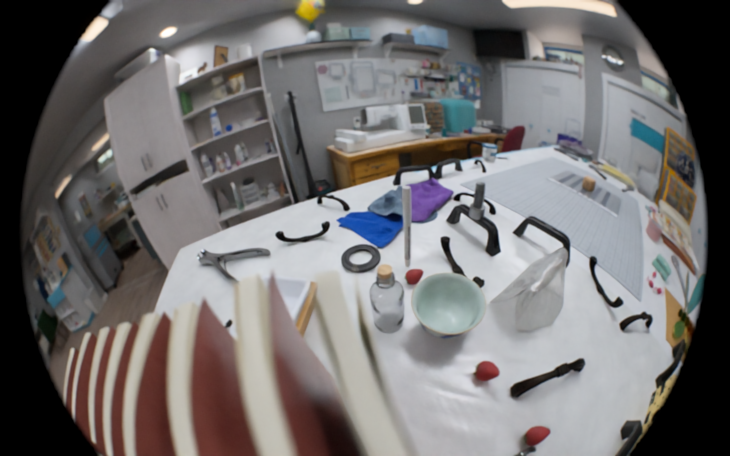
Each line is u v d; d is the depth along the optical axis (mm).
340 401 170
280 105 1726
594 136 1256
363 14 1454
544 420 106
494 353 199
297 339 126
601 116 1036
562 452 57
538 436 84
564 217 388
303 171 2171
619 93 621
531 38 1356
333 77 1746
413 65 1967
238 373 100
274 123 1621
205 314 93
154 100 873
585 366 128
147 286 1689
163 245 1459
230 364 96
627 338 109
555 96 1532
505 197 502
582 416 78
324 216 532
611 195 443
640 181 448
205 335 84
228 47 1127
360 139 1529
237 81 1257
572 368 122
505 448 100
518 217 422
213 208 1677
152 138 1021
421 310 254
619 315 147
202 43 1011
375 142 1712
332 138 2119
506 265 311
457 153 2691
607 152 1160
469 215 360
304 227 500
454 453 116
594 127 1203
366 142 1681
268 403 52
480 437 122
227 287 353
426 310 259
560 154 923
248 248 421
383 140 1730
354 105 2002
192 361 63
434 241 394
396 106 1735
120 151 866
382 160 1758
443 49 1794
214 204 1727
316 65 1628
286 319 113
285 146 1642
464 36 1920
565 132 1580
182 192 1374
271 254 426
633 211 334
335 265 375
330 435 78
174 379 53
